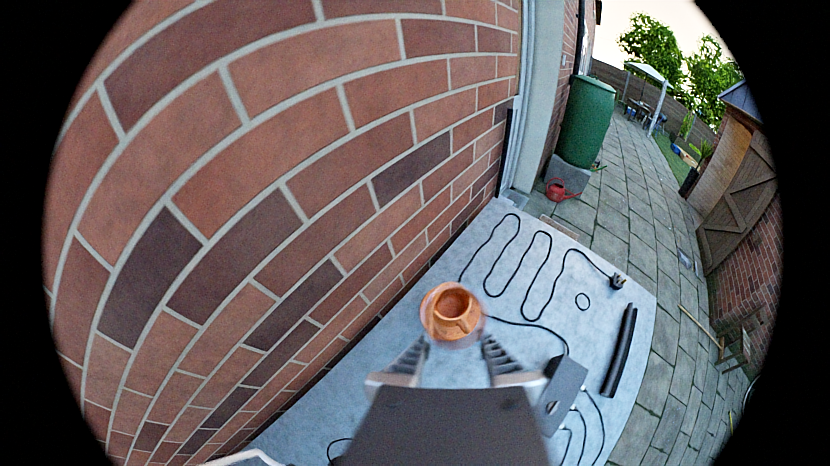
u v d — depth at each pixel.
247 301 0.230
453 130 0.400
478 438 0.051
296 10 0.094
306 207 0.248
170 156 0.089
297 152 0.200
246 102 0.126
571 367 0.307
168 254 0.119
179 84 0.062
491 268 0.540
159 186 0.090
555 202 1.721
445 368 0.412
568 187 1.703
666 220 1.354
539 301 0.467
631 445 0.394
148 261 0.097
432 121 0.339
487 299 0.495
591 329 0.390
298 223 0.249
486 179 0.689
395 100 0.258
